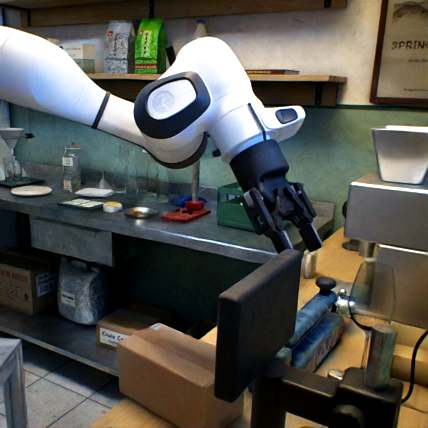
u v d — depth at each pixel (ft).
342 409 1.645
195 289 8.384
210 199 7.767
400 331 3.565
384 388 1.691
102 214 6.715
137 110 2.340
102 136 8.708
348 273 5.013
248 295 1.645
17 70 2.409
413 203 3.537
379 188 3.638
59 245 7.053
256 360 1.815
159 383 2.681
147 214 6.668
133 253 6.978
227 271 7.965
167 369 2.604
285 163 2.284
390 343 1.642
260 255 5.367
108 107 2.731
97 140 8.789
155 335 2.934
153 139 2.361
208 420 2.521
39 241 7.261
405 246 3.633
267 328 1.859
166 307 8.811
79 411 7.253
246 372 1.747
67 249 6.984
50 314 8.823
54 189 8.276
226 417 2.643
